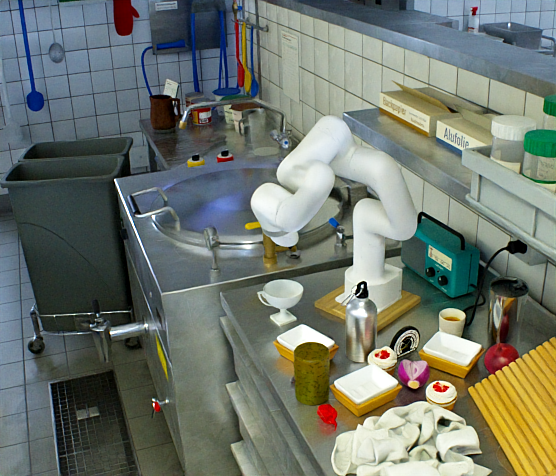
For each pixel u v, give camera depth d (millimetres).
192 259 2148
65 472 2583
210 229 2000
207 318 2052
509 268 1873
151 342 2533
